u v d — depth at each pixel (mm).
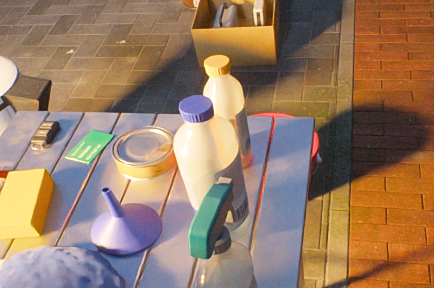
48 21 2843
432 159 1811
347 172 1815
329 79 2194
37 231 879
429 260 1535
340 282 1518
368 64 2236
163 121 1067
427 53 2241
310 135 986
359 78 2174
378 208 1690
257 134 1006
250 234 841
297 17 2571
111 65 2468
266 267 794
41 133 1060
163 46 2529
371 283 1505
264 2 2422
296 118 1025
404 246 1579
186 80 2309
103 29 2712
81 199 939
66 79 2426
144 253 839
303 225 842
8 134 1097
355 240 1616
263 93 2180
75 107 2266
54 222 908
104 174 978
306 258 1590
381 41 2343
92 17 2816
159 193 927
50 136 1059
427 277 1497
